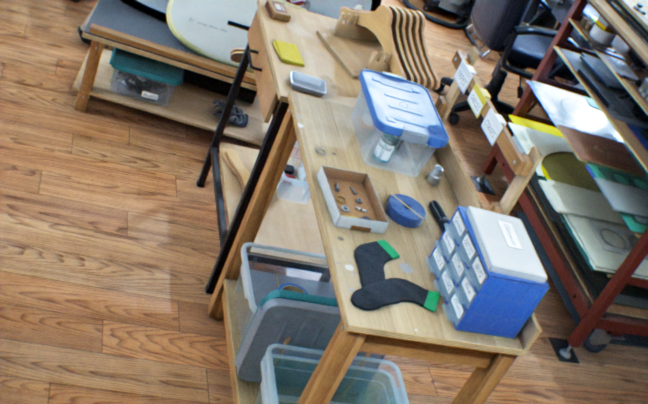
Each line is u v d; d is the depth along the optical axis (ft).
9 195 9.074
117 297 8.515
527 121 12.512
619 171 10.747
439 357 5.822
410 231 6.465
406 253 6.217
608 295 9.906
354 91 8.292
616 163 10.810
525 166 6.138
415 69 8.581
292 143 7.643
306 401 5.859
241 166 9.841
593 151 10.828
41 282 8.274
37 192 9.287
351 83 8.408
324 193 6.389
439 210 6.804
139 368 7.904
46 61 11.431
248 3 10.769
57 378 7.446
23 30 11.843
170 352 8.210
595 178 10.179
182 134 11.264
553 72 13.784
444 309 5.856
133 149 10.593
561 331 10.934
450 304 5.903
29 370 7.393
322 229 6.109
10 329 7.667
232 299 8.288
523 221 12.805
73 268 8.595
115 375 7.729
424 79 8.559
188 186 10.419
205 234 9.822
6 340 7.551
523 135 11.988
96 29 10.138
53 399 7.253
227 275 8.472
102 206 9.523
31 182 9.379
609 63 10.683
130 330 8.235
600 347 10.649
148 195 9.989
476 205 6.786
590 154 10.715
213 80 11.621
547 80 12.286
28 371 7.380
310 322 7.210
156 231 9.539
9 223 8.741
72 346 7.799
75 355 7.730
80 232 9.053
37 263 8.453
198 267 9.332
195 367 8.180
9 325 7.699
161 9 10.945
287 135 7.582
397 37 8.663
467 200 6.933
